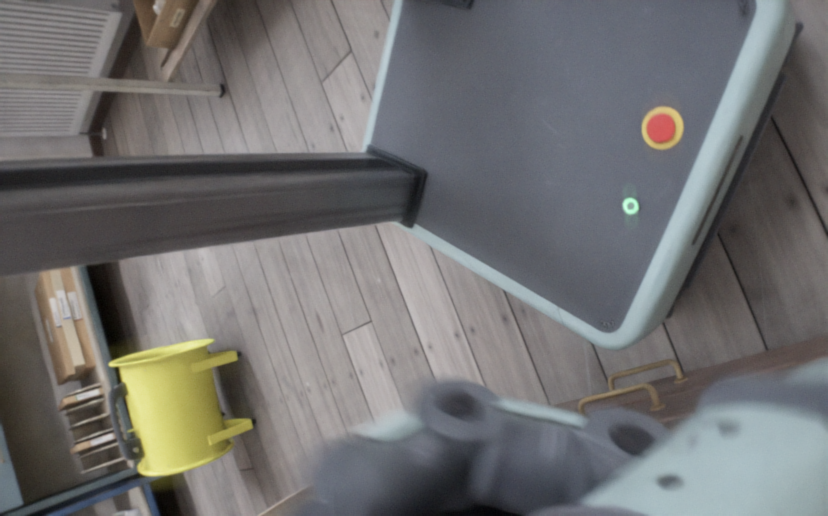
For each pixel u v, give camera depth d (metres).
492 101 0.730
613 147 0.623
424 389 0.079
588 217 0.660
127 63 2.287
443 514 0.081
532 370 1.062
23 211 0.448
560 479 0.069
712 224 0.689
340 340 1.482
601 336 0.673
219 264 1.918
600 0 0.602
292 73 1.452
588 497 0.067
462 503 0.075
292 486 1.814
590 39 0.619
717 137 0.542
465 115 0.765
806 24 0.653
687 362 0.845
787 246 0.718
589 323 0.681
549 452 0.070
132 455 1.686
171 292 2.287
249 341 1.849
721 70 0.526
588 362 0.973
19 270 0.467
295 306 1.612
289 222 0.690
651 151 0.593
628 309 0.642
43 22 1.758
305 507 0.076
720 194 0.610
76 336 2.528
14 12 1.659
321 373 1.573
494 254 0.768
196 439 1.729
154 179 0.556
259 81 1.569
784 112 0.693
